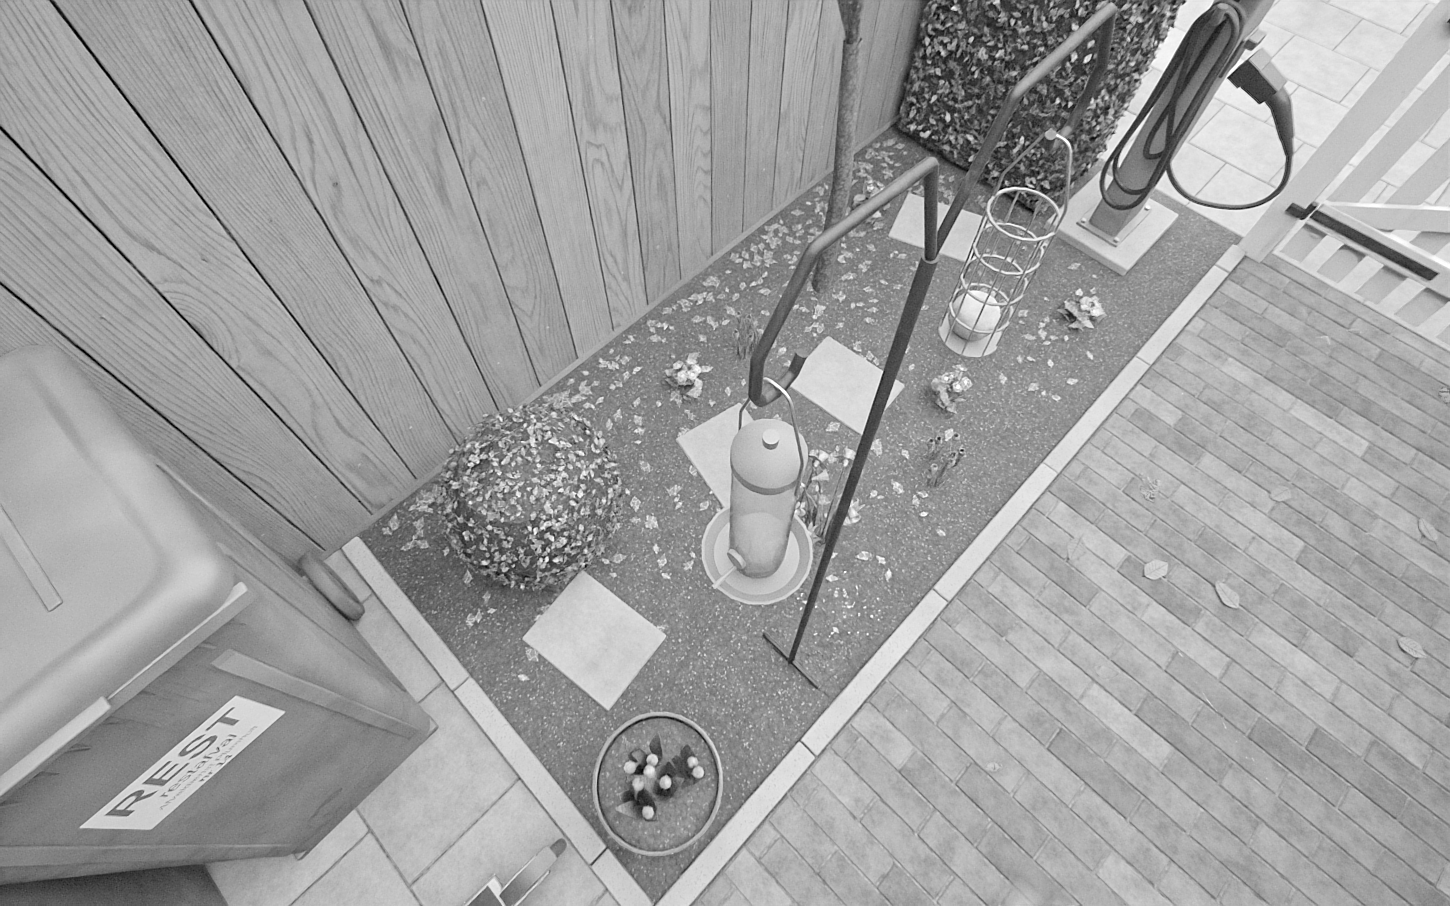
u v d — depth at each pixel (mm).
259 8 1099
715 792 1552
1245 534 2030
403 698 1612
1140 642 1888
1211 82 1954
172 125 1111
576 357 2263
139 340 1273
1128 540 2022
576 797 1717
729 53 1911
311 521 1862
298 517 1819
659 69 1765
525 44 1462
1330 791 1721
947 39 2419
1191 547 2011
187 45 1063
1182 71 1984
